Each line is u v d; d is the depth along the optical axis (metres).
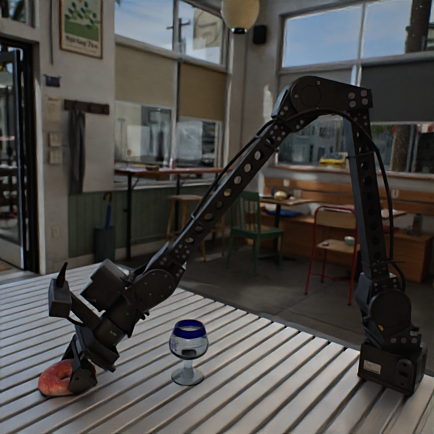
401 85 4.536
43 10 3.486
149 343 0.852
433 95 4.338
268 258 4.747
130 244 4.478
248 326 0.955
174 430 0.594
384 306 0.698
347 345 0.888
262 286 3.832
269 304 3.389
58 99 3.704
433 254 4.421
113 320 0.691
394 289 0.695
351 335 2.874
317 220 3.540
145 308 0.678
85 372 0.631
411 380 0.692
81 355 0.654
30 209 3.838
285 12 5.285
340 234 4.652
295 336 0.914
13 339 0.844
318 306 3.392
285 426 0.613
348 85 0.632
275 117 0.666
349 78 4.907
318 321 3.089
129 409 0.636
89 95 3.941
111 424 0.600
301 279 4.095
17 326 0.911
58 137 3.713
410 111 4.499
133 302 0.667
